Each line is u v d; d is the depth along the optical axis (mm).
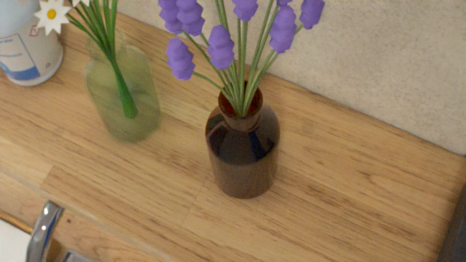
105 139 606
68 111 623
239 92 465
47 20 403
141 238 557
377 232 550
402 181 571
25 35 571
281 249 547
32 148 605
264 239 552
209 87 629
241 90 452
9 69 609
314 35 548
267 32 388
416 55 500
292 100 617
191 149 597
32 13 564
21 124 619
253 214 563
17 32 561
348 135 596
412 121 581
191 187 578
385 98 573
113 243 1037
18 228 1038
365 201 564
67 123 617
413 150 586
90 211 571
